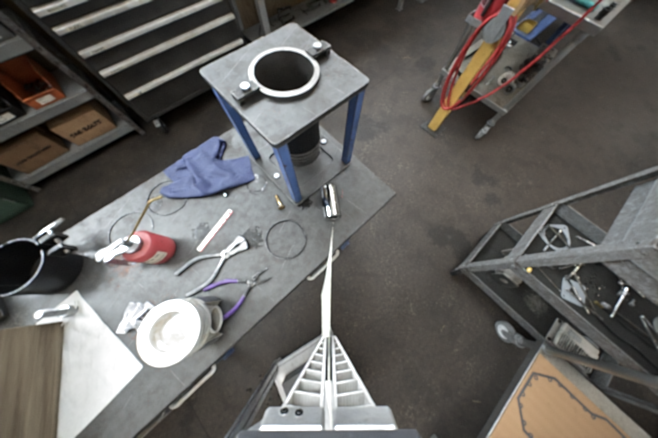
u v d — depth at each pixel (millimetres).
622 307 936
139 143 1697
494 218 1585
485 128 1711
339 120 1854
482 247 1366
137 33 1200
